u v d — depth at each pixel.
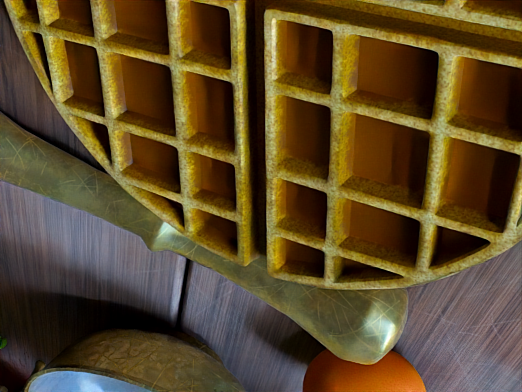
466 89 0.197
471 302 0.338
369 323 0.315
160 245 0.329
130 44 0.239
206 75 0.229
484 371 0.370
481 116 0.198
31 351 0.507
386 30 0.194
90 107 0.262
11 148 0.327
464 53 0.186
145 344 0.394
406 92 0.205
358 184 0.223
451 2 0.182
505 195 0.205
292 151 0.233
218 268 0.330
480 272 0.323
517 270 0.315
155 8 0.233
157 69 0.244
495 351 0.356
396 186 0.220
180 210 0.268
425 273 0.223
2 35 0.312
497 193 0.206
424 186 0.215
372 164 0.221
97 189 0.329
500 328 0.344
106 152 0.269
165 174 0.264
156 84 0.247
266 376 0.436
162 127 0.250
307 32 0.211
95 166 0.352
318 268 0.248
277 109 0.224
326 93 0.211
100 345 0.397
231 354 0.431
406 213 0.216
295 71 0.219
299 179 0.229
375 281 0.234
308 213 0.241
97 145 0.268
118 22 0.242
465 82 0.196
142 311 0.429
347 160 0.222
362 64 0.207
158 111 0.252
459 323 0.350
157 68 0.244
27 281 0.445
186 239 0.328
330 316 0.319
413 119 0.201
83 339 0.411
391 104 0.206
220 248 0.261
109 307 0.437
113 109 0.255
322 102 0.213
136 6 0.236
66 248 0.408
